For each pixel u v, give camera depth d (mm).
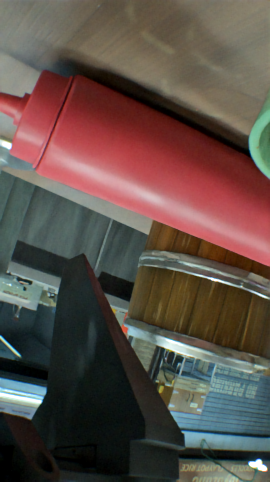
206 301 291
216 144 203
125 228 3022
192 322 291
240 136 207
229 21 129
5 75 215
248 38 134
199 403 5289
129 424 126
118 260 2997
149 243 342
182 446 134
